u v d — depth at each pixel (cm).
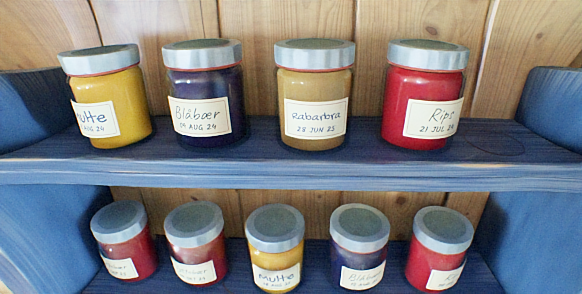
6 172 29.2
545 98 35.3
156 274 45.9
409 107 29.3
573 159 30.4
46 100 36.3
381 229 39.7
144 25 37.5
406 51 27.9
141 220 42.1
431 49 26.8
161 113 43.5
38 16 37.5
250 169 27.9
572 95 32.5
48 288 38.0
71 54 28.7
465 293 42.1
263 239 38.3
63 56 27.6
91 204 44.7
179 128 31.4
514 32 36.1
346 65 28.2
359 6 35.9
